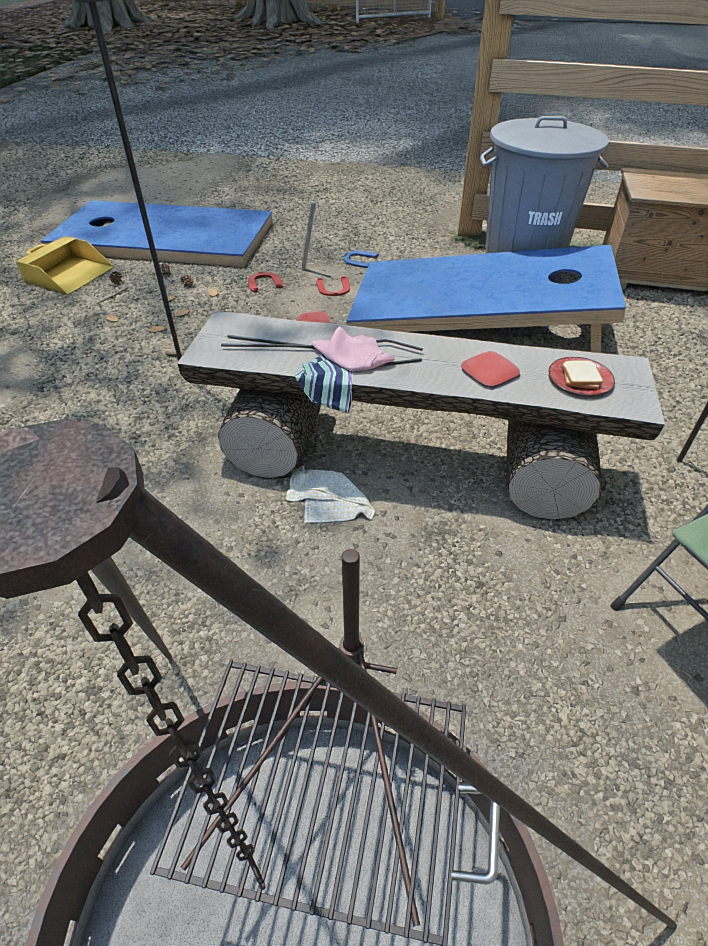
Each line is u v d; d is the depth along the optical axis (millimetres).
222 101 5779
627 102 5826
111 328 2858
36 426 213
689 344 2783
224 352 1935
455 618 1751
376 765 1095
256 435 1992
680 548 1929
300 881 966
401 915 1212
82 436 210
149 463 2208
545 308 2546
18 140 4945
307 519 2008
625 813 1383
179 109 5597
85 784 1424
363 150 4733
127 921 1202
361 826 1329
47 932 1041
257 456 2065
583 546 1937
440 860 1282
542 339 2805
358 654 1226
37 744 1488
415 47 7696
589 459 1829
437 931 1193
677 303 3043
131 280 3199
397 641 1695
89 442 207
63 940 1098
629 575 1853
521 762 1462
